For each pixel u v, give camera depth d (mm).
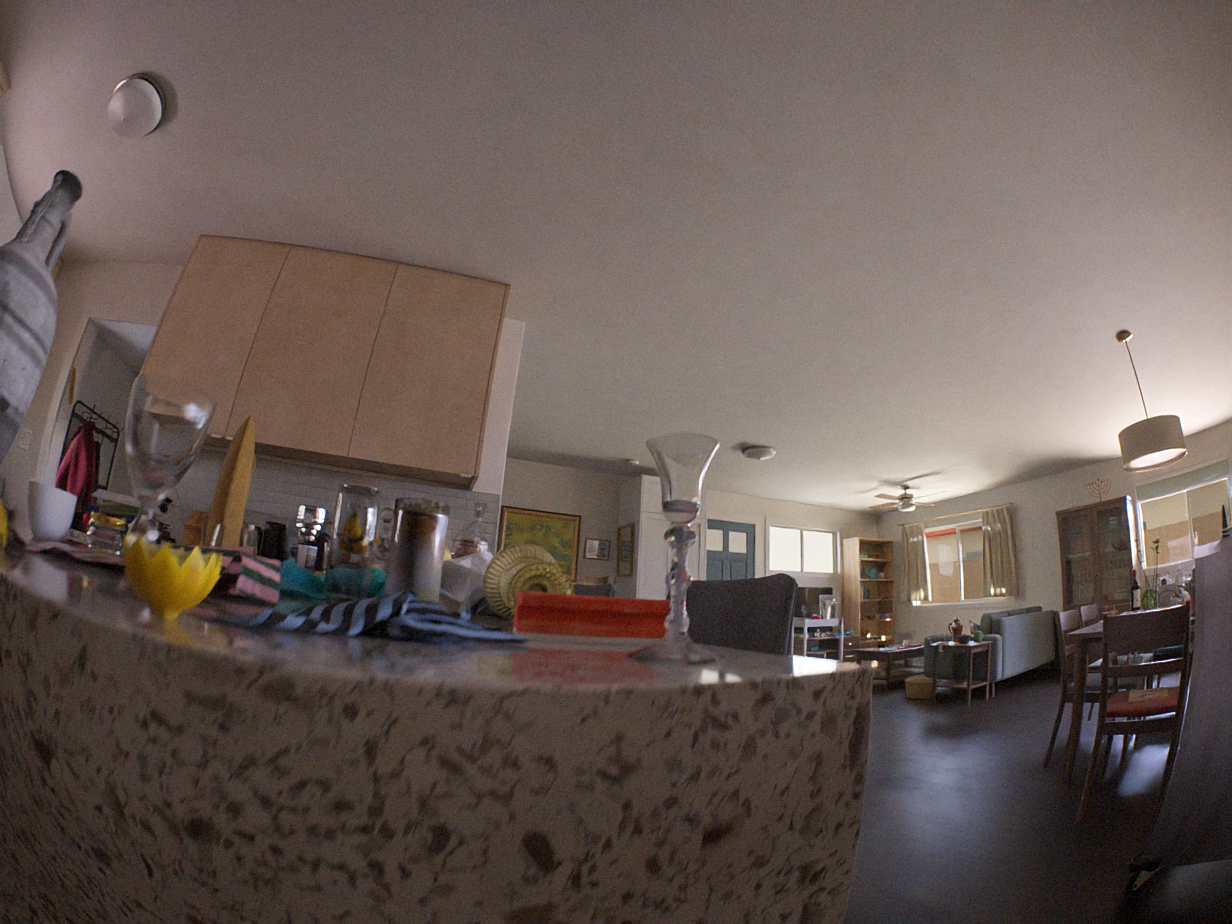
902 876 1095
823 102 1205
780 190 1609
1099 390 2654
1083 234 1404
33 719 81
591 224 1871
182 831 118
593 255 2068
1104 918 354
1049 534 4710
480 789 184
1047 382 2704
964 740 2444
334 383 1849
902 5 798
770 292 2248
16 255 139
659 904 198
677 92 1242
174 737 133
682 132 1398
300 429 1753
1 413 170
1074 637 1604
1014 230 1533
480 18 972
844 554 6943
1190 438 2996
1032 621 3970
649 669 285
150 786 117
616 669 279
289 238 1834
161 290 1796
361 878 150
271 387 1730
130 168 1102
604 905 188
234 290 1717
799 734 255
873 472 5143
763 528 6489
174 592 184
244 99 1050
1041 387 2788
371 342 1951
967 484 5421
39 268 188
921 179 1424
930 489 5752
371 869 154
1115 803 986
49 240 209
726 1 916
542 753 199
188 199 1431
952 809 1518
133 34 415
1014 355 2465
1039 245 1566
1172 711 852
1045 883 741
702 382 3286
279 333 1782
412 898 156
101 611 142
